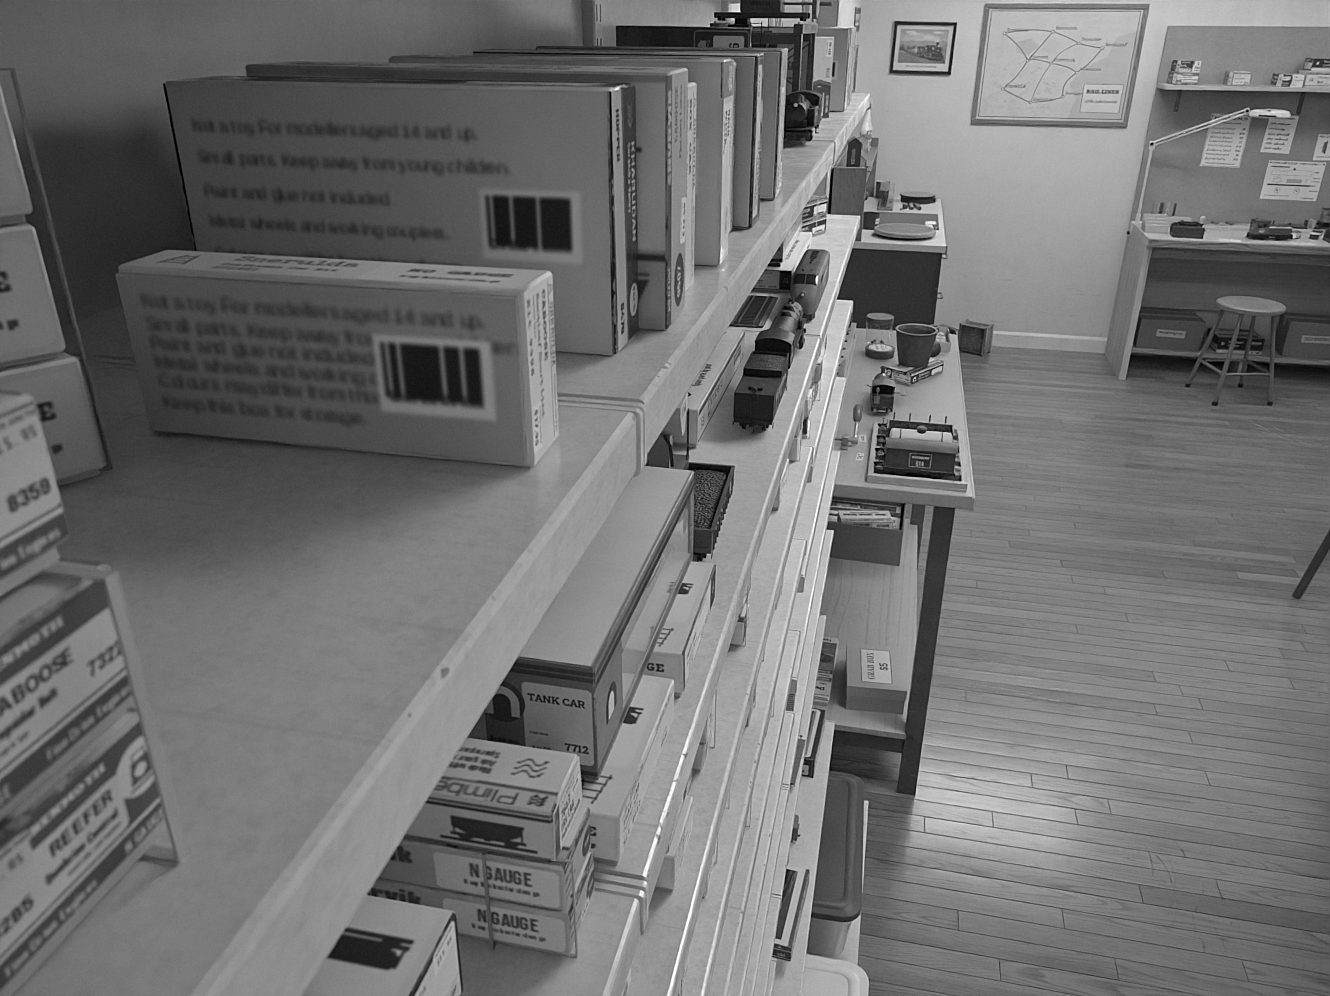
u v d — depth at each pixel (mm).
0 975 124
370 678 191
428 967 261
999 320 6173
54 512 129
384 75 387
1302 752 2765
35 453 125
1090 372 5766
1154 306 5903
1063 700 2972
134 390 338
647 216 388
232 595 218
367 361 275
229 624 208
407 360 273
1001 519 4054
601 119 340
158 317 283
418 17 705
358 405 282
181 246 495
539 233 361
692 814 618
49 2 406
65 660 128
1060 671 3105
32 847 126
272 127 367
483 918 383
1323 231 5404
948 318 6236
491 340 265
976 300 6155
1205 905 2284
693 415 831
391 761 174
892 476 2252
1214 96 5420
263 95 363
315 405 284
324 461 285
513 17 869
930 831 2488
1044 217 5879
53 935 134
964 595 3514
